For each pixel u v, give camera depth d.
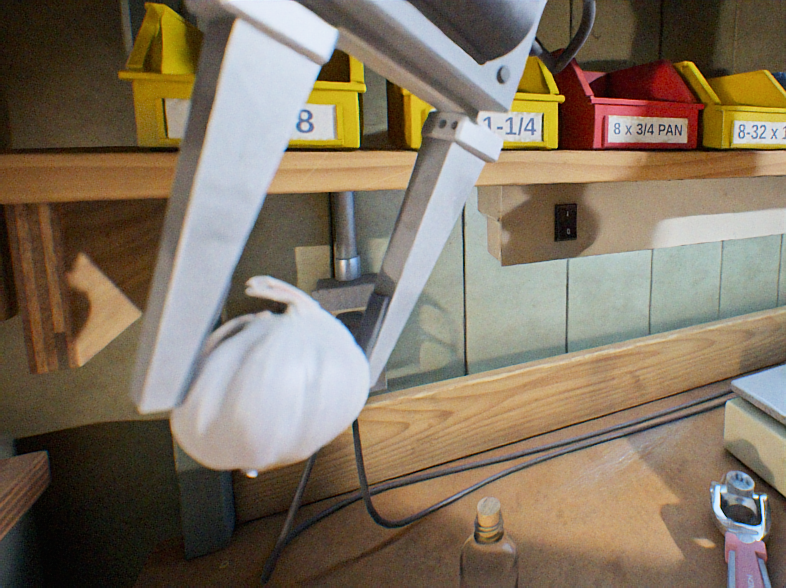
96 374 0.375
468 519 0.395
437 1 0.127
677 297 0.646
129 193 0.186
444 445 0.461
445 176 0.166
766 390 0.455
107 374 0.378
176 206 0.106
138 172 0.187
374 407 0.425
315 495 0.411
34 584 0.336
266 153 0.112
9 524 0.299
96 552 0.388
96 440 0.380
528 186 0.308
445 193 0.167
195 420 0.108
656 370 0.574
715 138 0.355
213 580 0.339
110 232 0.231
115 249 0.235
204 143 0.102
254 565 0.351
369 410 0.424
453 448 0.465
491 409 0.479
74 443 0.374
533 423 0.504
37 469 0.327
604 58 0.549
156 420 0.396
